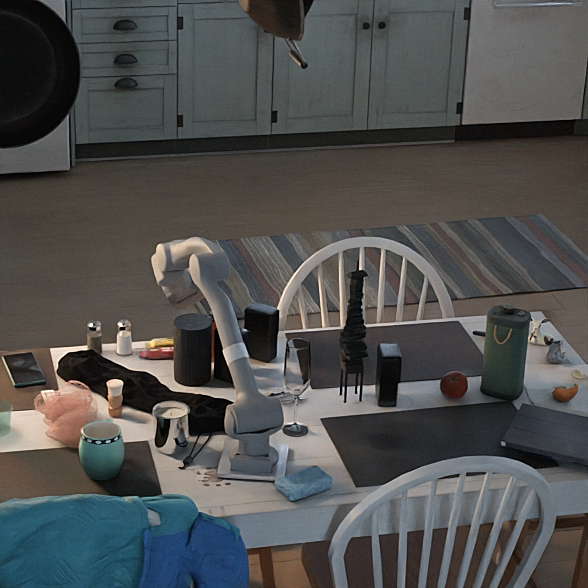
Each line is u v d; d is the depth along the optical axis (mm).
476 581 3327
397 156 7312
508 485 3180
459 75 7303
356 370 3574
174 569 3041
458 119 7397
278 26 2846
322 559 3560
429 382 3707
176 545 3017
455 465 3088
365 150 7375
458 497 3149
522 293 5972
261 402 3288
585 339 5631
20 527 2903
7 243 6267
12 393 3597
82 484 3255
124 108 7018
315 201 6770
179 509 3013
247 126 7176
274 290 5920
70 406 3493
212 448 3405
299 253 6236
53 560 2951
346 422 3519
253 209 6667
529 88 7401
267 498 3230
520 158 7334
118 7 6822
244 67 7062
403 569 3239
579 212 6739
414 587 3473
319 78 7164
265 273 6058
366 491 3265
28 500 2930
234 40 6999
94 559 2954
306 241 6346
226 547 3081
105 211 6600
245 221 6543
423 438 3464
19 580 2973
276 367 3755
